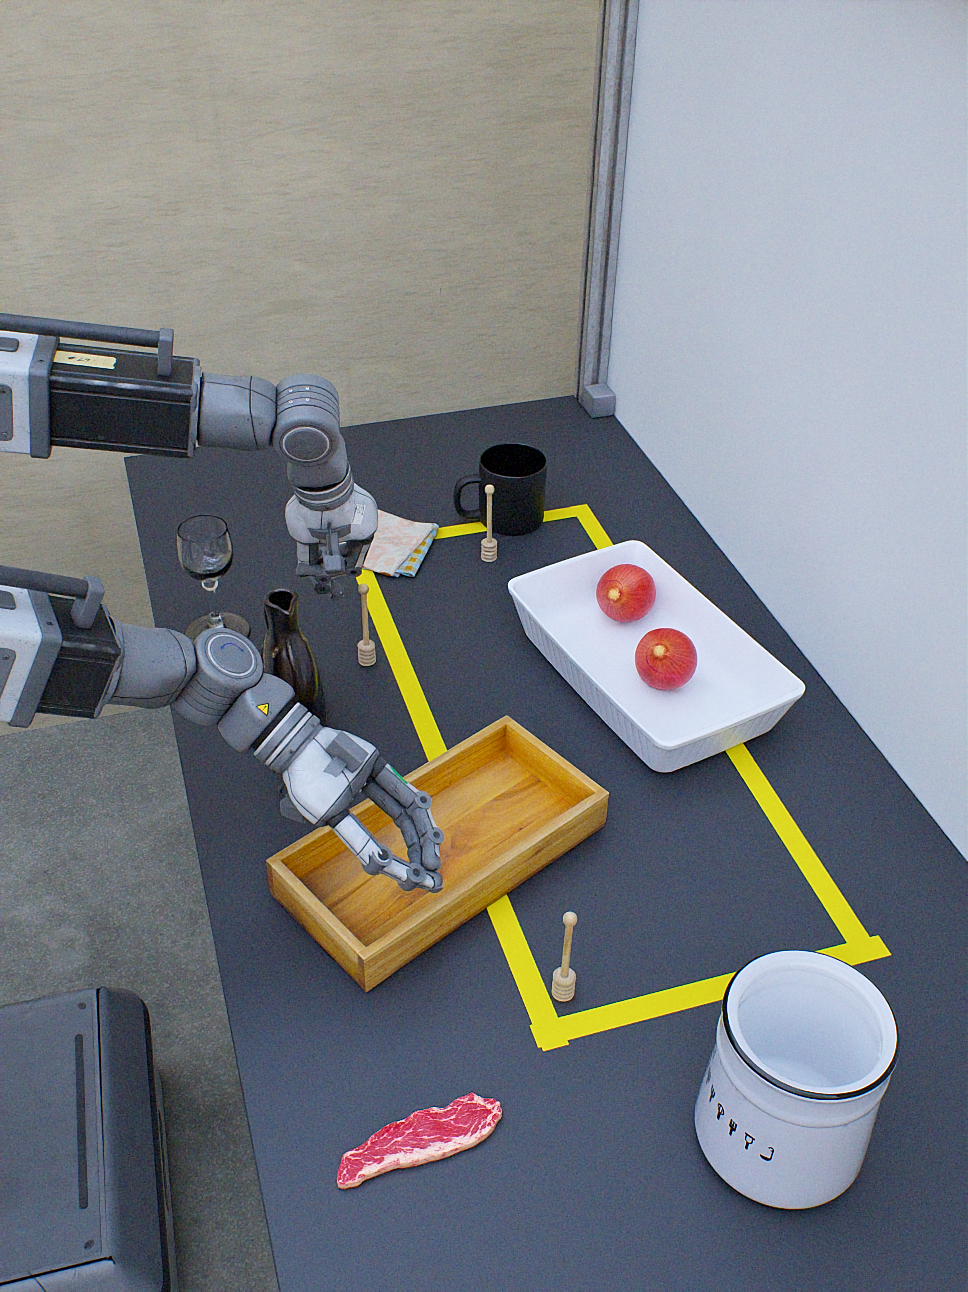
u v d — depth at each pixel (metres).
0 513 2.221
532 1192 1.007
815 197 1.330
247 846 1.280
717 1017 1.135
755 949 1.193
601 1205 1.000
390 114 2.009
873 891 1.249
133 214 1.983
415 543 1.667
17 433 1.126
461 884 1.180
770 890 1.248
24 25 1.783
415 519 1.739
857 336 1.301
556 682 1.482
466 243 2.180
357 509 1.284
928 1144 1.044
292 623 1.344
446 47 1.973
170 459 1.848
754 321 1.500
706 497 1.710
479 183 2.122
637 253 1.783
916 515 1.258
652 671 1.416
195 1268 1.718
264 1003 1.138
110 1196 1.526
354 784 1.092
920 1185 1.017
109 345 2.098
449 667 1.499
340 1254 0.967
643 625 1.552
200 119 1.928
